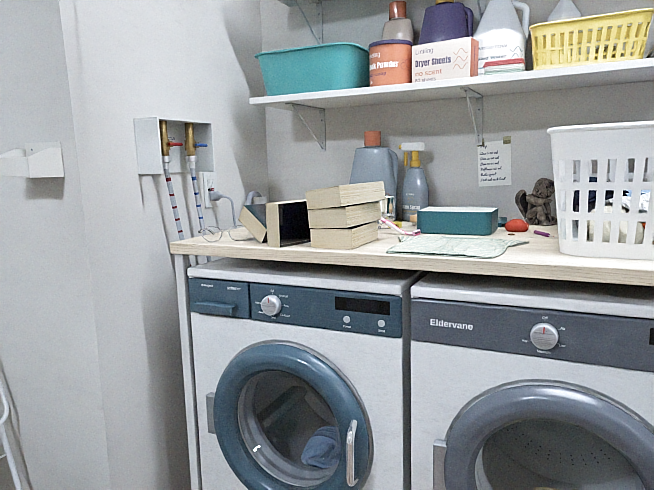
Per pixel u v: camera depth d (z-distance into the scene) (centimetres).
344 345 121.6
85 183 128.3
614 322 95.7
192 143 153.7
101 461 140.3
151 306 150.0
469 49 140.2
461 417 109.5
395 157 170.3
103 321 135.1
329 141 188.9
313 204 121.6
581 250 103.6
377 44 150.0
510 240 123.3
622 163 96.2
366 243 126.5
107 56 132.6
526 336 102.8
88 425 140.3
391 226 141.1
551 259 101.3
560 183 103.7
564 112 154.6
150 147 139.7
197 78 163.2
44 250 136.8
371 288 115.8
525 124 159.6
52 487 151.5
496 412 104.0
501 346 105.3
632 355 95.3
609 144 96.4
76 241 130.9
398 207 181.4
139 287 145.5
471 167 168.5
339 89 155.9
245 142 187.8
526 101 158.5
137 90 141.7
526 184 162.2
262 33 193.7
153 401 152.7
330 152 189.4
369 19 175.4
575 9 142.6
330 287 120.4
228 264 141.9
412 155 167.3
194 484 149.4
